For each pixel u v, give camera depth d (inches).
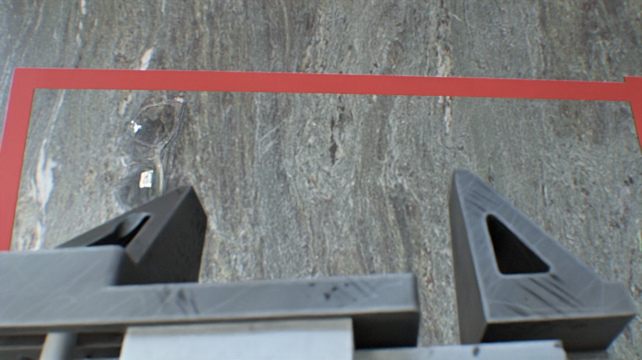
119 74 23.31
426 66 24.75
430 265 21.69
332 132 23.25
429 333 20.80
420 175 22.94
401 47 24.98
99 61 23.44
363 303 3.47
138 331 3.58
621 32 26.40
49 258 3.91
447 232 22.21
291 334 3.47
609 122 24.62
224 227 21.49
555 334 4.55
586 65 25.55
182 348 3.47
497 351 3.50
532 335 4.56
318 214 22.00
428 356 3.52
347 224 21.96
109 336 3.90
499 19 25.99
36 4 24.13
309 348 3.40
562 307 4.35
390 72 24.48
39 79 22.91
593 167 23.78
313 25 24.97
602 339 4.66
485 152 23.56
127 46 23.80
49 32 23.71
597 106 24.84
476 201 5.19
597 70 25.51
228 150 22.58
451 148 23.49
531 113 24.41
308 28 24.89
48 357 3.59
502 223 5.00
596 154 24.01
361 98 23.92
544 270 4.73
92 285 3.73
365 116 23.64
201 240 5.86
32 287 3.76
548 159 23.72
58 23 23.89
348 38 24.89
